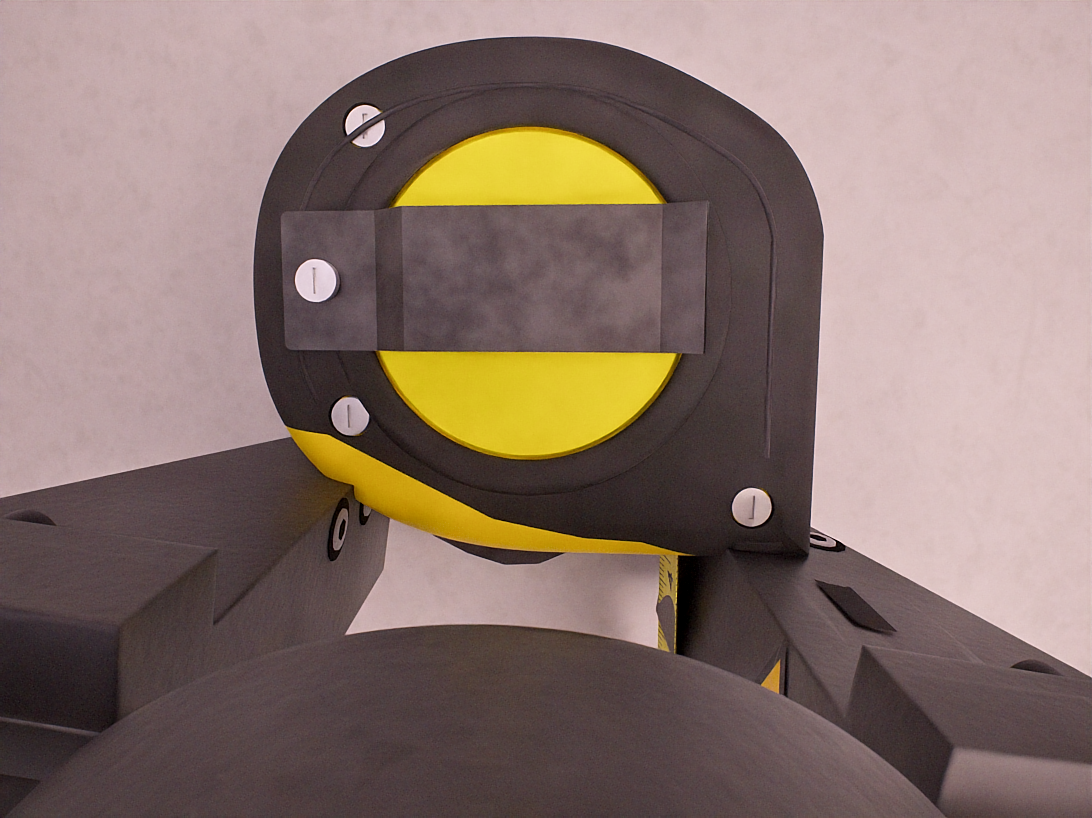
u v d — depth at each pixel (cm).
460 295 8.7
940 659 5.5
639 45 12.7
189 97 13.4
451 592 14.1
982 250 12.7
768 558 9.3
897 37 12.4
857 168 12.7
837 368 13.1
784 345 8.9
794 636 7.0
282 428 14.0
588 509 9.3
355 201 9.0
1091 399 12.9
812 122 12.7
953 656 7.1
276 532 7.5
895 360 13.0
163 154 13.5
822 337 13.1
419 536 14.0
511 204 9.0
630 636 14.0
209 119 13.4
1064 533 13.2
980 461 13.1
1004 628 13.5
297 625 7.9
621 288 8.5
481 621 14.2
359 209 9.0
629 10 12.6
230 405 14.0
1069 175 12.5
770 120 12.7
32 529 5.2
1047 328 12.8
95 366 14.1
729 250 8.8
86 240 13.8
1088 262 12.6
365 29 13.0
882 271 12.9
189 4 13.2
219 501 8.2
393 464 9.4
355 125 9.0
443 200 9.1
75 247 13.8
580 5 12.7
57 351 14.1
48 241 13.9
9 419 14.3
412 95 8.9
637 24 12.7
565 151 8.9
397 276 8.8
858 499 13.4
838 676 6.3
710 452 9.1
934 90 12.5
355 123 9.0
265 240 9.2
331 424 9.5
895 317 12.9
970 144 12.5
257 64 13.2
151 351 14.0
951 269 12.8
